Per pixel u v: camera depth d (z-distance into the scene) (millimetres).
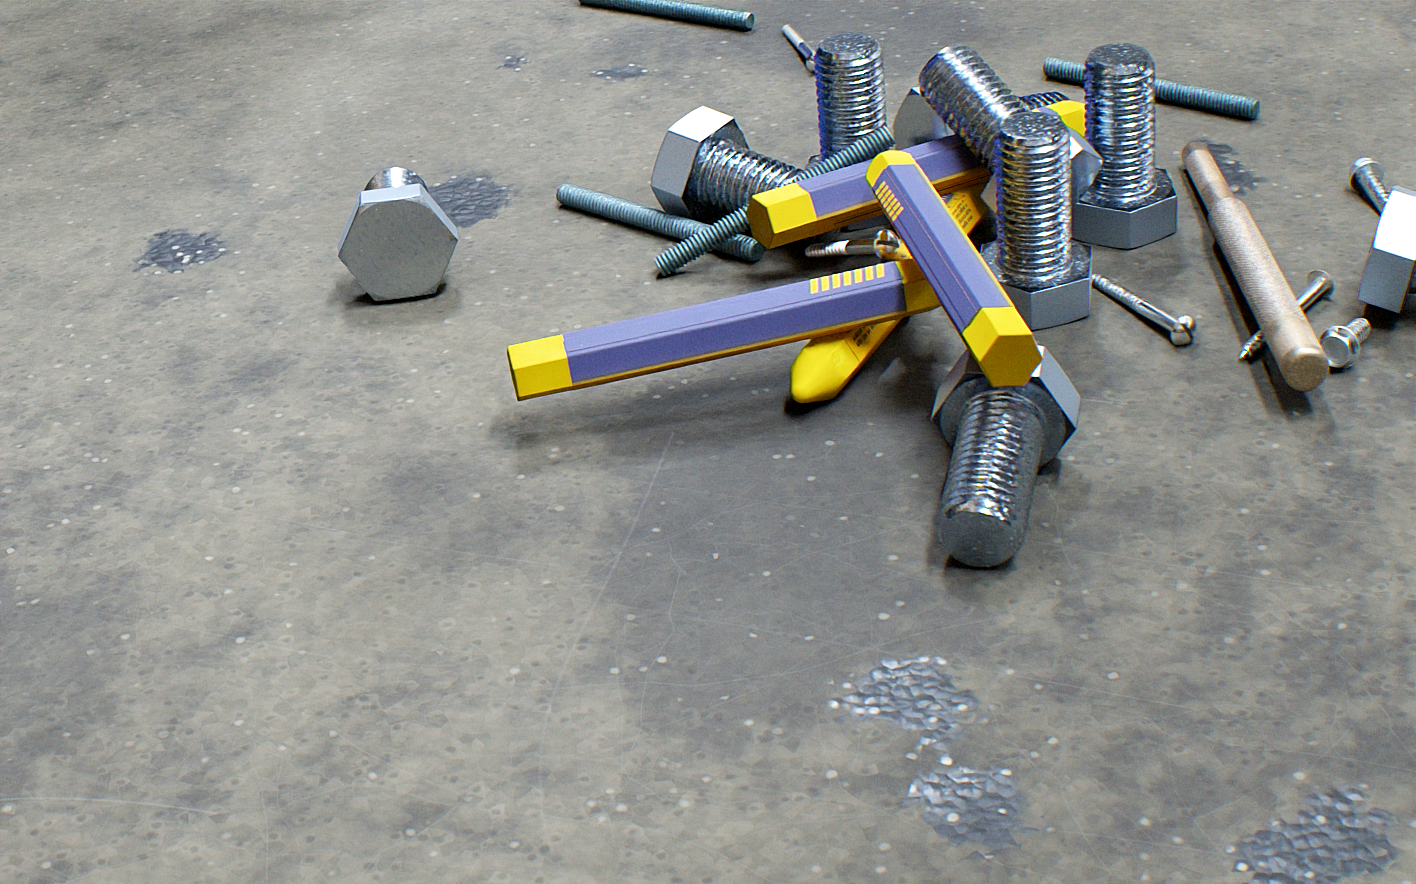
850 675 424
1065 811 376
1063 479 468
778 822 391
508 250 620
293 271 633
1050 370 462
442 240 596
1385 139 577
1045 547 448
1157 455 468
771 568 462
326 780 428
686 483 498
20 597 507
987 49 684
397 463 530
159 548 516
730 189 595
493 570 482
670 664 440
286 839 414
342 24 807
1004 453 449
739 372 537
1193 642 409
